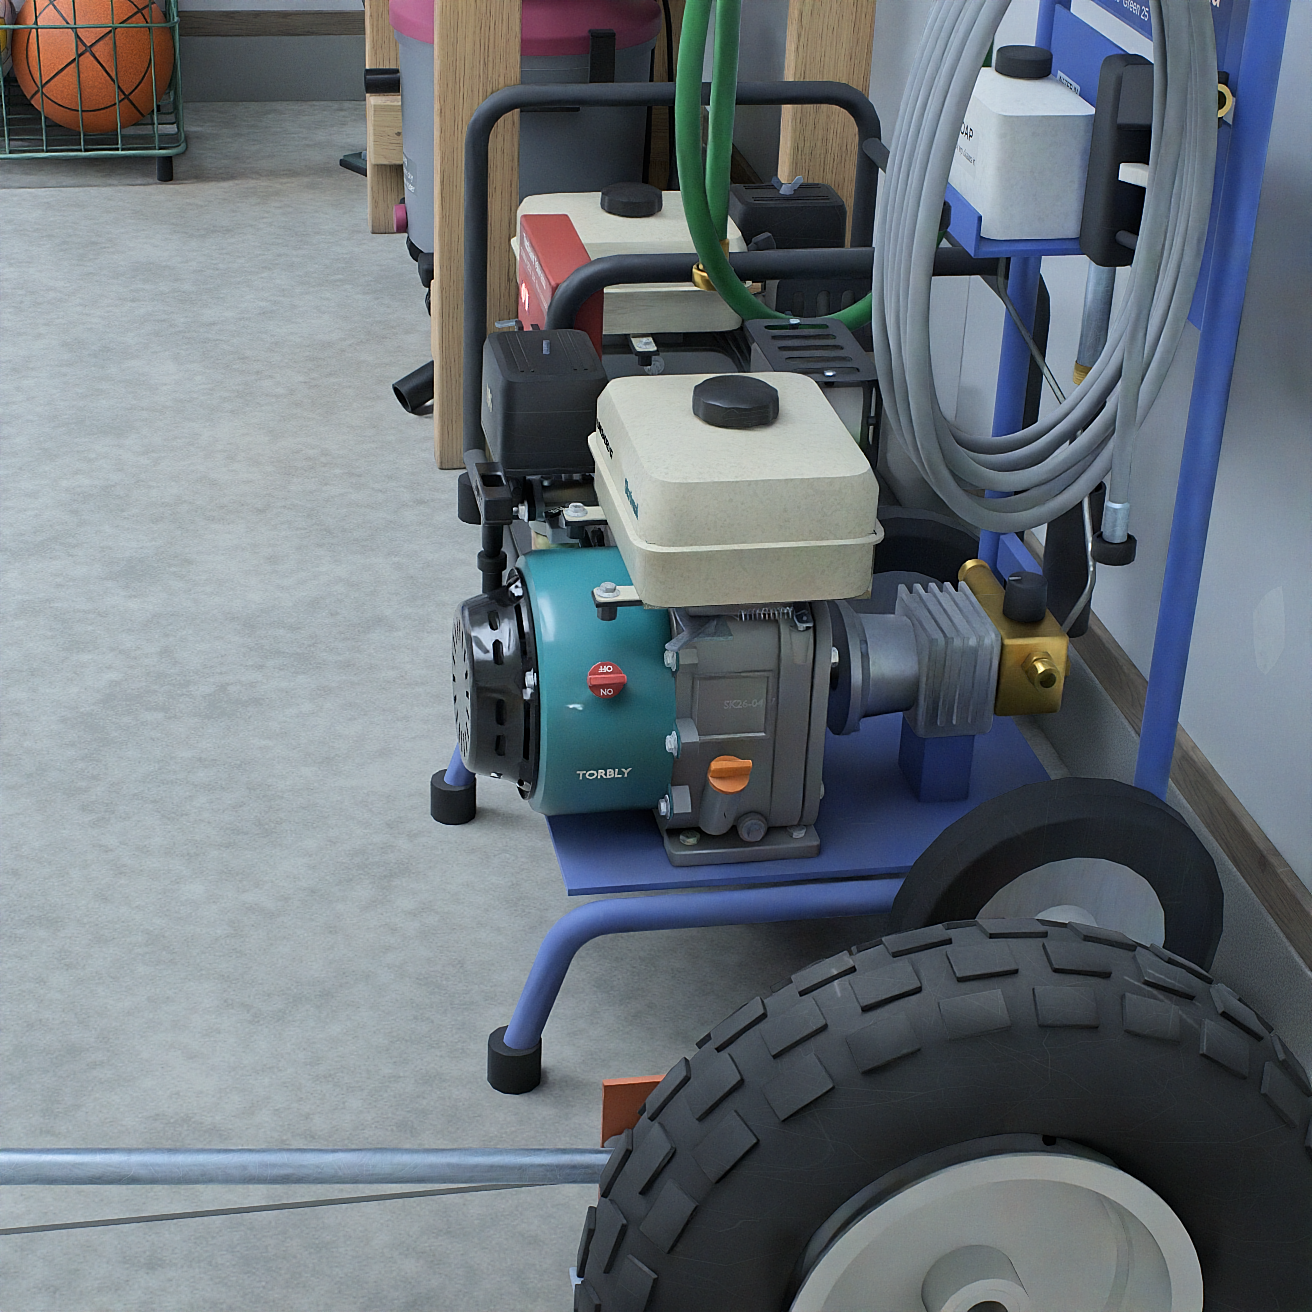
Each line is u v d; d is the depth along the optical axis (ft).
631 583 5.805
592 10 10.231
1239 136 5.215
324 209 12.050
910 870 5.814
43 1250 5.411
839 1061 3.963
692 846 5.947
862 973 4.050
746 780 5.768
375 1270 5.397
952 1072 3.953
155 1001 6.240
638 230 7.744
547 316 6.820
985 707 6.102
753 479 5.426
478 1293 5.346
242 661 7.873
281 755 7.356
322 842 6.937
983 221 6.039
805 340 6.363
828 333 6.416
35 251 11.324
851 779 6.343
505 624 5.803
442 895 6.722
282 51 13.615
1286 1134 4.159
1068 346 7.417
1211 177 5.010
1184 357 6.574
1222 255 5.333
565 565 5.841
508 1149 5.091
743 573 5.505
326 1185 5.640
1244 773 6.336
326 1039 6.128
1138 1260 4.346
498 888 6.764
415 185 10.669
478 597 5.920
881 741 6.526
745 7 11.222
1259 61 5.132
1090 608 7.332
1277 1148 4.151
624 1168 4.127
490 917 6.637
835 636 6.093
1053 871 5.784
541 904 6.703
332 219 11.916
